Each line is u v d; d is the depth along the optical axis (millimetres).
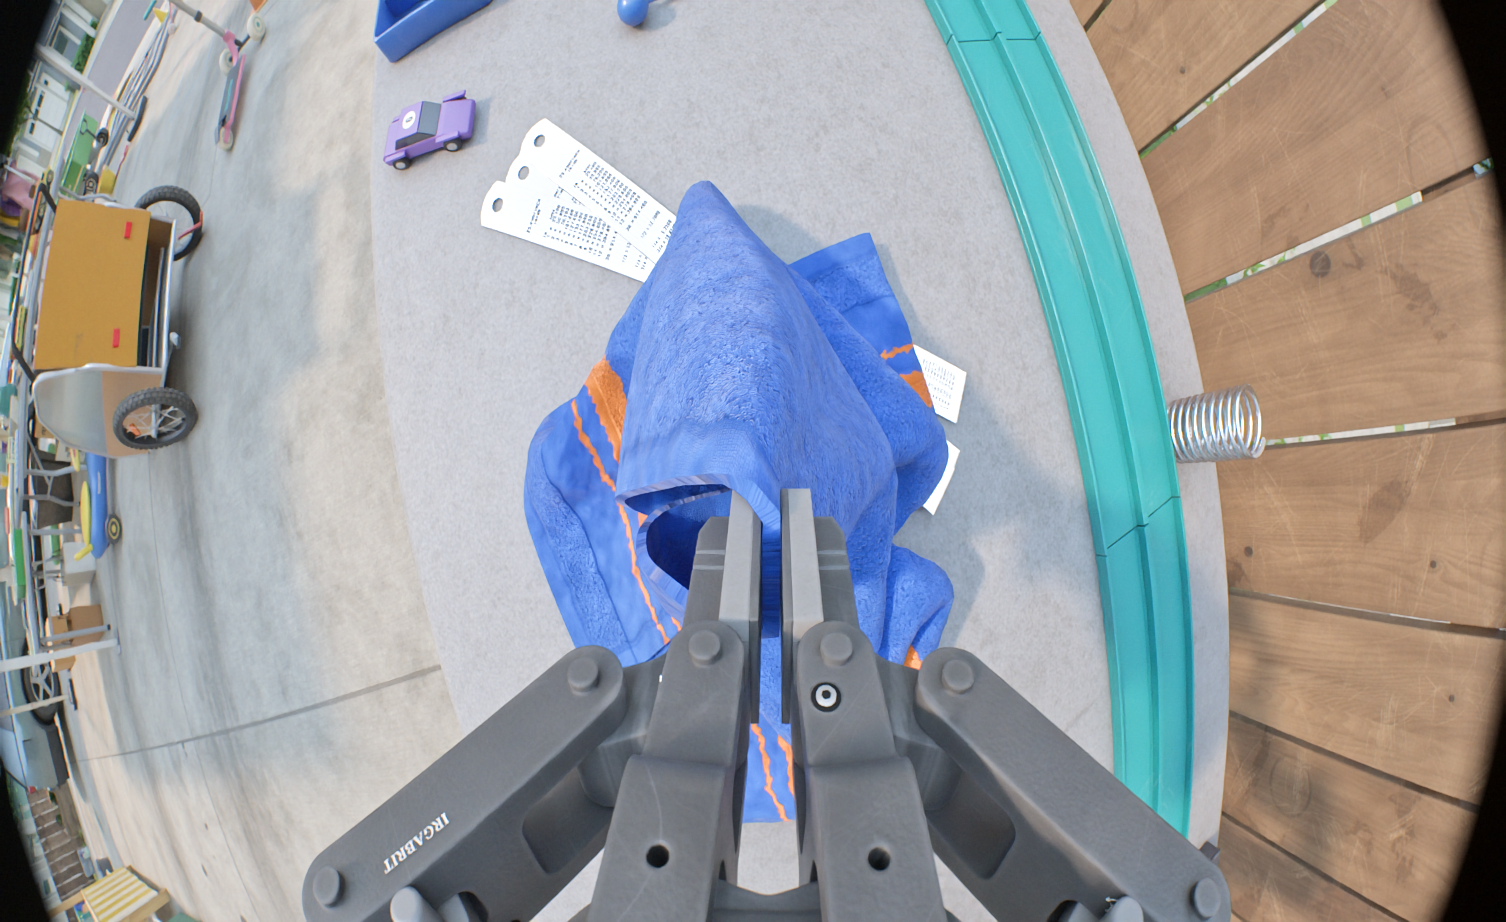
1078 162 279
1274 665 316
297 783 936
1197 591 278
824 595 89
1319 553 248
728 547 94
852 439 176
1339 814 167
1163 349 282
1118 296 277
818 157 275
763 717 249
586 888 258
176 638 915
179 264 955
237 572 947
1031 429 275
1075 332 274
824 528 105
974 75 277
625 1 254
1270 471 316
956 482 272
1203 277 368
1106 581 265
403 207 266
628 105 272
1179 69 303
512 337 266
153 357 747
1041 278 270
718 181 273
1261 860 292
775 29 277
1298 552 280
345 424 979
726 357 133
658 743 61
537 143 270
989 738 58
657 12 275
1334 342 202
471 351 265
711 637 73
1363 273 148
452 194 267
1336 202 162
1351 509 199
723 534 104
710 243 185
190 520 938
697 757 59
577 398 239
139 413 729
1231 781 380
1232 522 386
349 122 999
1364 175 117
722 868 53
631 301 257
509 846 54
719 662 72
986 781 56
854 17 280
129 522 906
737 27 276
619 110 272
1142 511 265
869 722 62
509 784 54
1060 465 275
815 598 83
